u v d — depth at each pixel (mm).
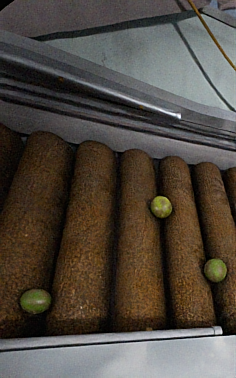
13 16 916
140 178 709
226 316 578
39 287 489
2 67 589
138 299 507
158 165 867
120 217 641
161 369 306
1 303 429
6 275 454
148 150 796
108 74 648
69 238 542
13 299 442
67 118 690
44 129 695
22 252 490
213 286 648
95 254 540
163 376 302
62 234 614
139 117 720
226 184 893
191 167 899
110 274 565
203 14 1060
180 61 1172
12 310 433
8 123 669
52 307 460
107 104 686
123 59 1130
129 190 676
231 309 577
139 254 568
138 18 992
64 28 988
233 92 1321
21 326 434
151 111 693
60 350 276
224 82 1275
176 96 737
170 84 1239
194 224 688
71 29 993
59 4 929
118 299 516
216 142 834
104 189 657
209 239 700
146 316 494
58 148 686
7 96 627
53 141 685
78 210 583
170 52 1139
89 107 685
